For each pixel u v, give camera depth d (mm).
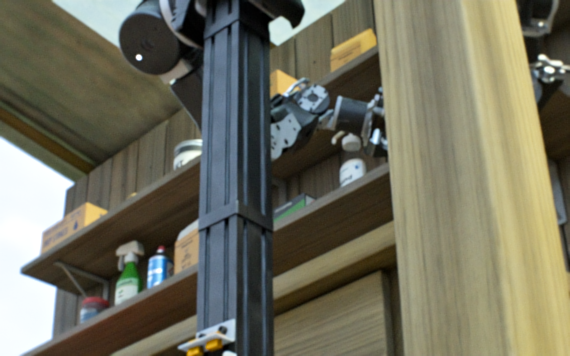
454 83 767
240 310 1102
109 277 3035
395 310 1381
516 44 837
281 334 1499
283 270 2358
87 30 3068
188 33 1403
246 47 1317
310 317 1468
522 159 755
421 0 831
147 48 1471
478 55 773
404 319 715
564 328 698
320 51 2711
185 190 2630
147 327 2616
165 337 1654
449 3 805
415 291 717
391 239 1366
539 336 667
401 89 808
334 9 2737
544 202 753
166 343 1646
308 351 1444
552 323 688
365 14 2630
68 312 3161
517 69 817
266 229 1193
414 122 783
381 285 1391
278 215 2347
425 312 703
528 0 1349
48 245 3026
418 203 748
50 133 3452
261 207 1215
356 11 2663
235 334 1081
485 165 715
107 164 3328
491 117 746
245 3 1358
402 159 778
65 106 3336
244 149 1232
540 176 766
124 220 2753
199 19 1405
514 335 645
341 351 1397
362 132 1707
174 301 2487
